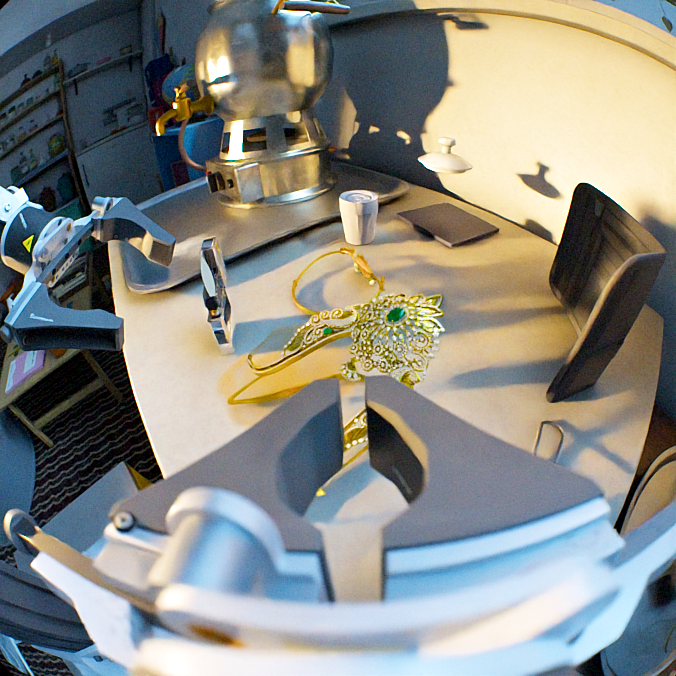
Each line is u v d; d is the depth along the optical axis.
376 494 0.162
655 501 0.194
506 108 0.320
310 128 0.411
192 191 0.562
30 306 0.129
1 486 0.452
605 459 0.154
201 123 0.678
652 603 0.095
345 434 0.148
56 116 1.298
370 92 0.481
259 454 0.068
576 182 0.302
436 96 0.392
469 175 0.438
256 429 0.080
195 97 0.828
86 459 0.757
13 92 0.670
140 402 0.207
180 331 0.262
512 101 0.305
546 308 0.267
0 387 0.586
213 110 0.353
